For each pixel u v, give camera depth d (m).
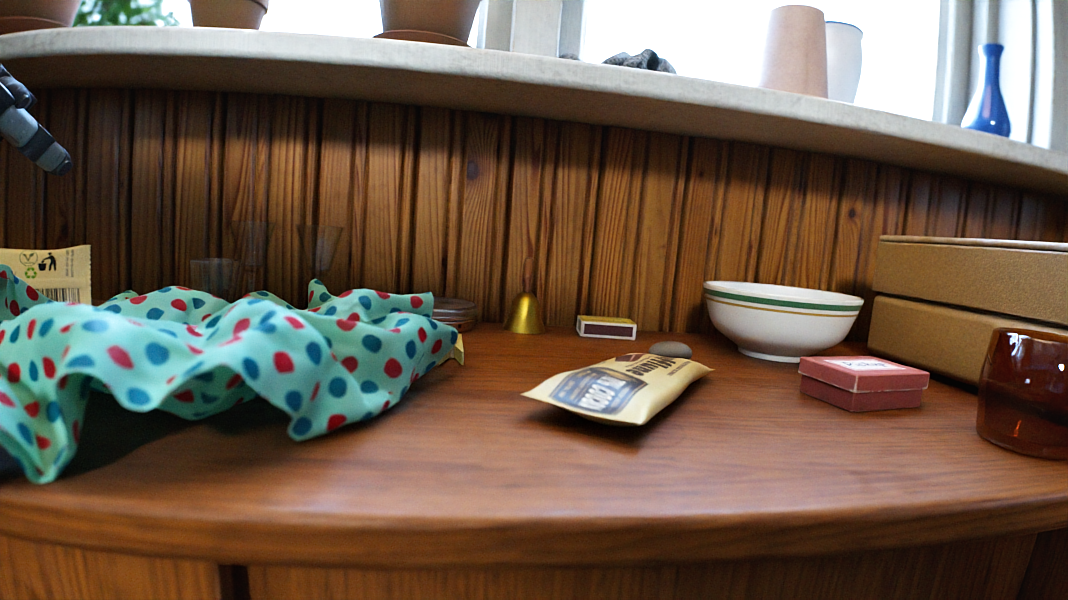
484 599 0.216
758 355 0.477
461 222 0.556
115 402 0.240
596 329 0.516
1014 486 0.223
